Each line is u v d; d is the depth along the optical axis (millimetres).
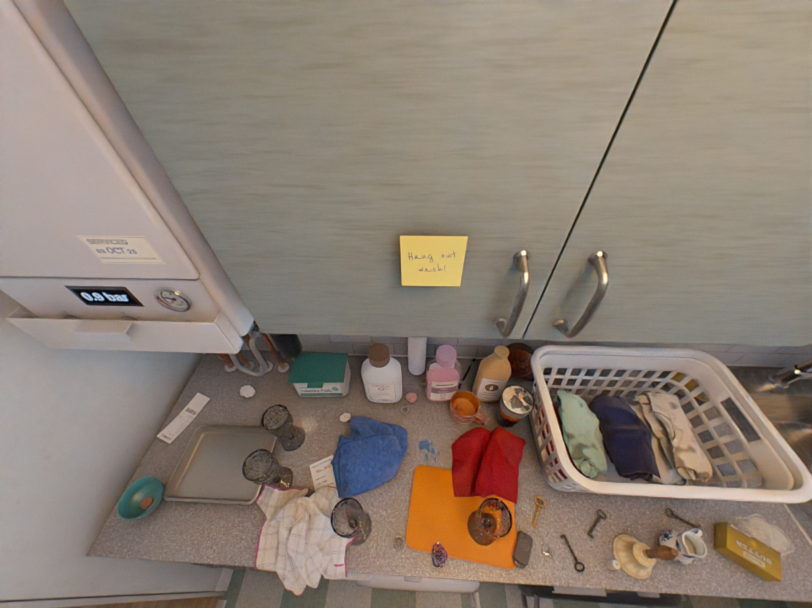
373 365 834
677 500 790
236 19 227
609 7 213
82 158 341
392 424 933
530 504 791
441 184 313
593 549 726
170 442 914
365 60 241
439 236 334
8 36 264
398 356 1113
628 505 784
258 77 253
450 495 805
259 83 256
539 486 818
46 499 690
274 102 266
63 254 449
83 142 328
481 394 953
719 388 773
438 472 844
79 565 761
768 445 665
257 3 220
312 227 359
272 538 752
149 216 394
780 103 249
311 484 833
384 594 1338
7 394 620
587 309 382
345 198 330
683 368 840
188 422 960
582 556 717
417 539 743
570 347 825
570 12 216
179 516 789
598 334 482
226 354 1053
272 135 286
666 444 782
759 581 681
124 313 558
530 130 272
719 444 759
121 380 860
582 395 946
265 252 391
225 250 391
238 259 402
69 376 731
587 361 845
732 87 243
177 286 498
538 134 274
